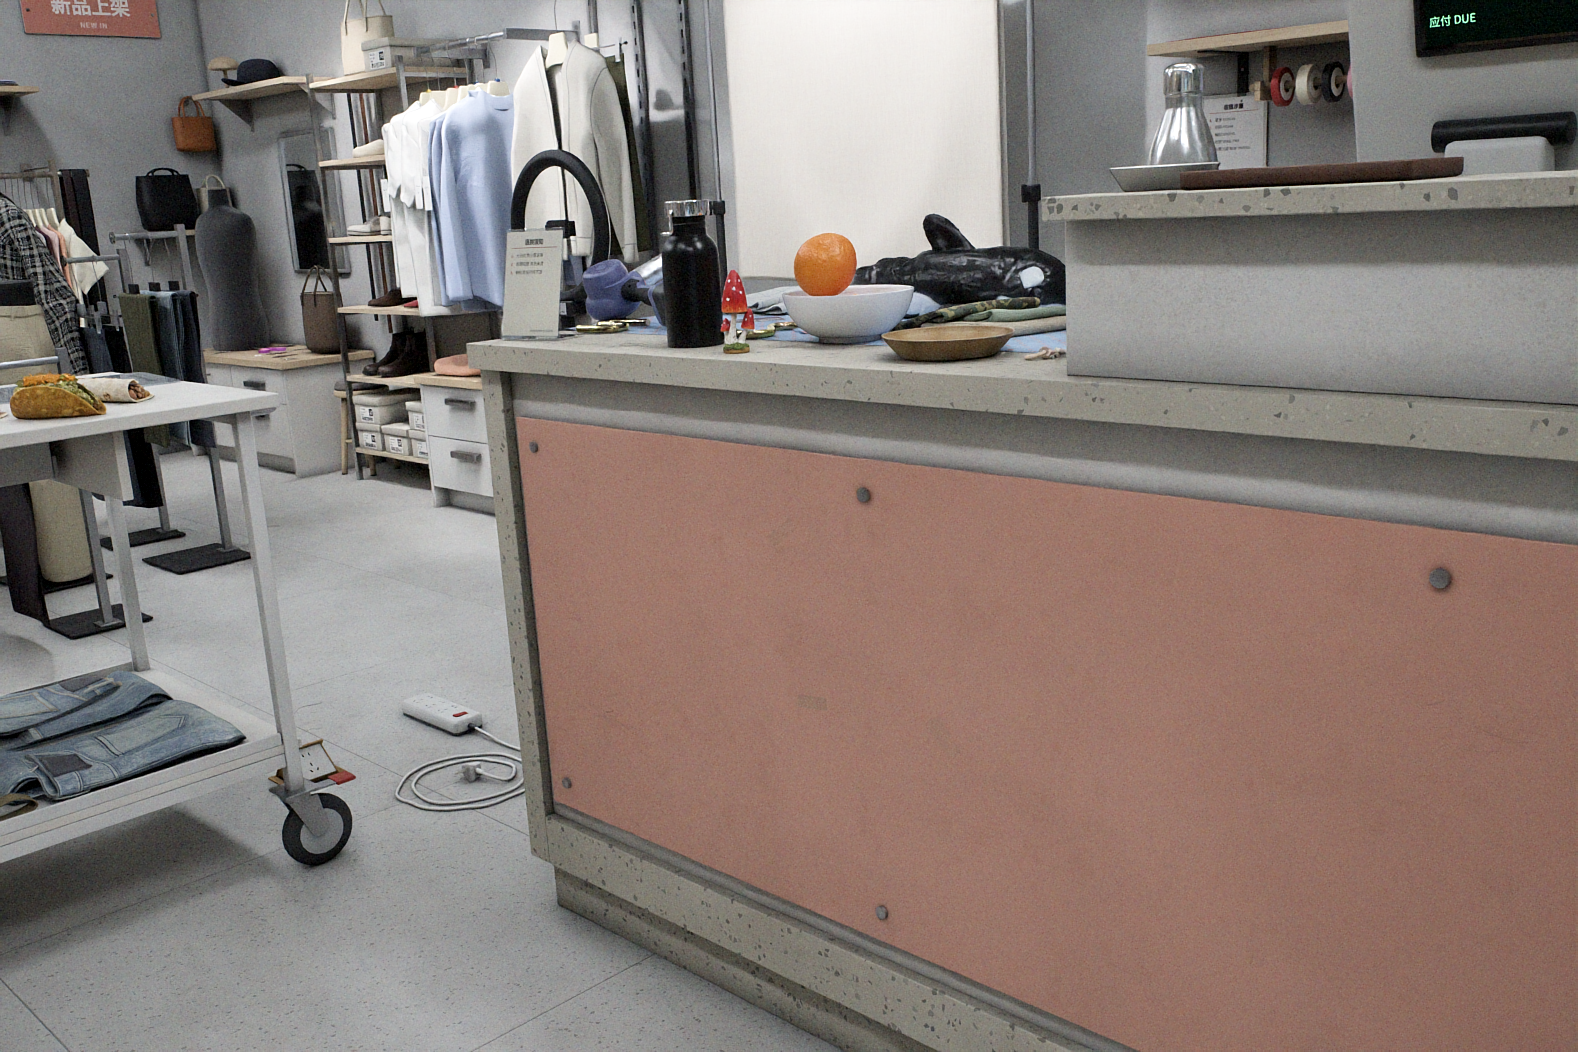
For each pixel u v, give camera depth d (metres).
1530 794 1.140
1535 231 1.061
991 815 1.553
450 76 5.294
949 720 1.569
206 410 2.185
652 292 2.039
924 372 1.460
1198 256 1.256
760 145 3.947
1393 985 1.258
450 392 5.108
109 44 6.549
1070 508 1.398
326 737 3.054
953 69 3.442
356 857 2.477
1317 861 1.286
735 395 1.722
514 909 2.263
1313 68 3.016
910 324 1.815
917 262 2.007
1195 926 1.394
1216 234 1.240
